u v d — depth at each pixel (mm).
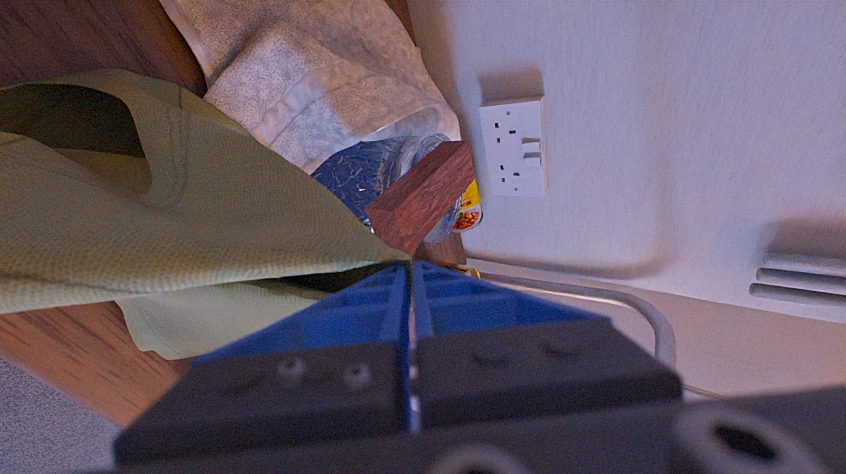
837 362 852
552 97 427
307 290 111
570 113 428
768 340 911
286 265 93
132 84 180
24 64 181
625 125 404
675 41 335
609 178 453
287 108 278
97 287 85
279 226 113
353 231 114
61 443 861
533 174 477
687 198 418
